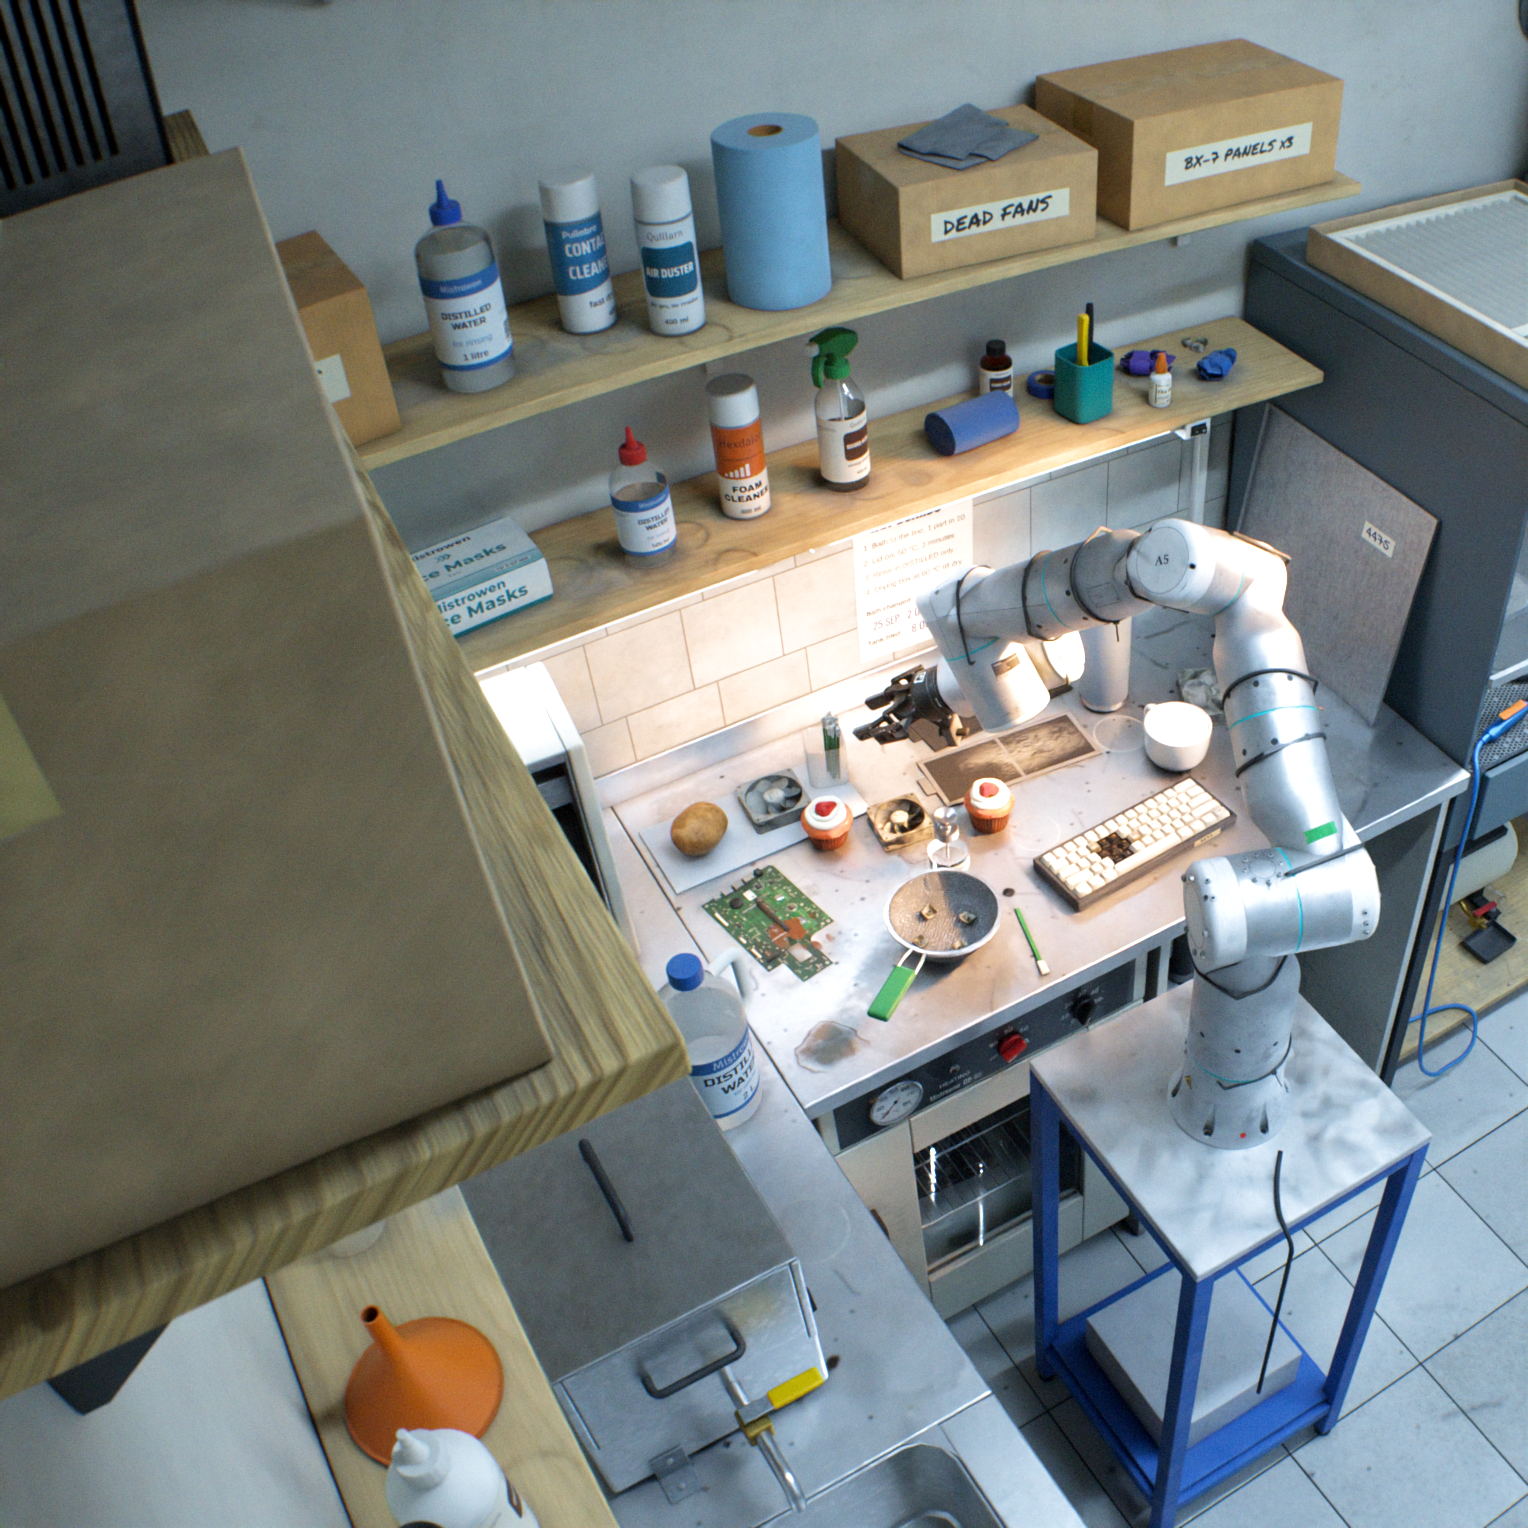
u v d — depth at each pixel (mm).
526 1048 459
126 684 316
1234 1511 2518
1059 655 2101
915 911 2190
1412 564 2369
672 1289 1470
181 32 1349
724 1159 1578
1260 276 2411
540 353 1685
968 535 2443
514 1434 1043
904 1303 1788
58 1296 398
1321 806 1728
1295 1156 1945
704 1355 1515
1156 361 2215
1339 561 2499
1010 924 2209
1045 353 2316
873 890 2244
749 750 2443
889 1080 2049
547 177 1600
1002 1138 2872
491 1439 1038
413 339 1713
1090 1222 2755
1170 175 1928
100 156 504
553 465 1950
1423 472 2286
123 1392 635
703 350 1694
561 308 1699
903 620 2474
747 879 2240
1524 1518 2517
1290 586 2612
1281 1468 2574
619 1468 1556
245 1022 393
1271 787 1731
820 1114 2005
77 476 338
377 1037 423
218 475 338
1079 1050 2049
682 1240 1509
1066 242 1908
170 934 362
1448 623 2379
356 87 1502
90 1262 407
